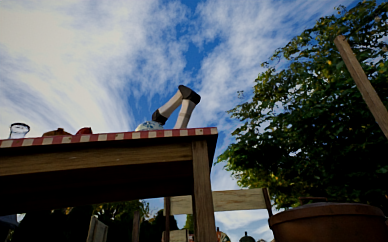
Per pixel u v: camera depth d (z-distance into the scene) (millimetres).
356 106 8460
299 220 962
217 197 3136
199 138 1002
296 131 9799
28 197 1345
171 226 14221
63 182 1278
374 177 9501
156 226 14058
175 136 976
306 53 12428
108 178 1296
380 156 9359
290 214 982
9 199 1341
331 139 9564
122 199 1342
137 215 3061
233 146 12435
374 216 951
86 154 970
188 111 1348
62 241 13578
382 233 928
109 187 1373
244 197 3148
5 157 959
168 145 998
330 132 8999
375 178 9711
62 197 1345
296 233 960
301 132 9647
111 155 970
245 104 12813
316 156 11423
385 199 12279
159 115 1451
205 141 995
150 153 977
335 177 10600
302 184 13607
